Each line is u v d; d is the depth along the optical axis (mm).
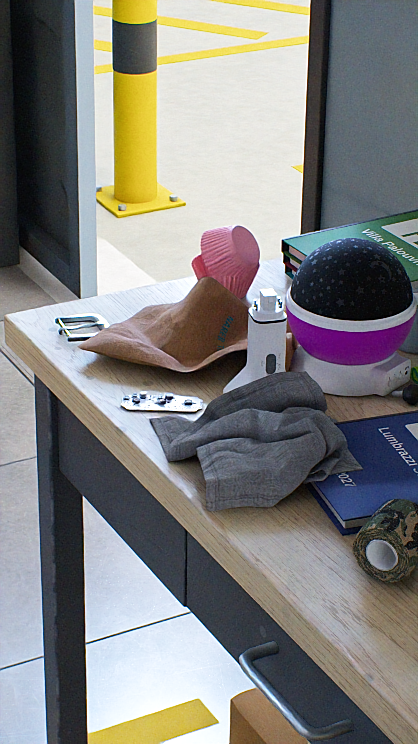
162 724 2665
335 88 2371
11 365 3733
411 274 1857
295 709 1498
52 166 4071
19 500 3242
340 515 1483
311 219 2483
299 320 1692
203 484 1557
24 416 3532
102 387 1720
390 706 1285
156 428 1643
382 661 1327
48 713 2078
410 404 1698
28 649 2831
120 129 4468
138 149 4480
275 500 1519
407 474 1546
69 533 1944
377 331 1671
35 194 4206
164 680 2763
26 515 3196
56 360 1771
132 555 3082
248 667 1474
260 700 2050
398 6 2197
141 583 3005
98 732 2646
